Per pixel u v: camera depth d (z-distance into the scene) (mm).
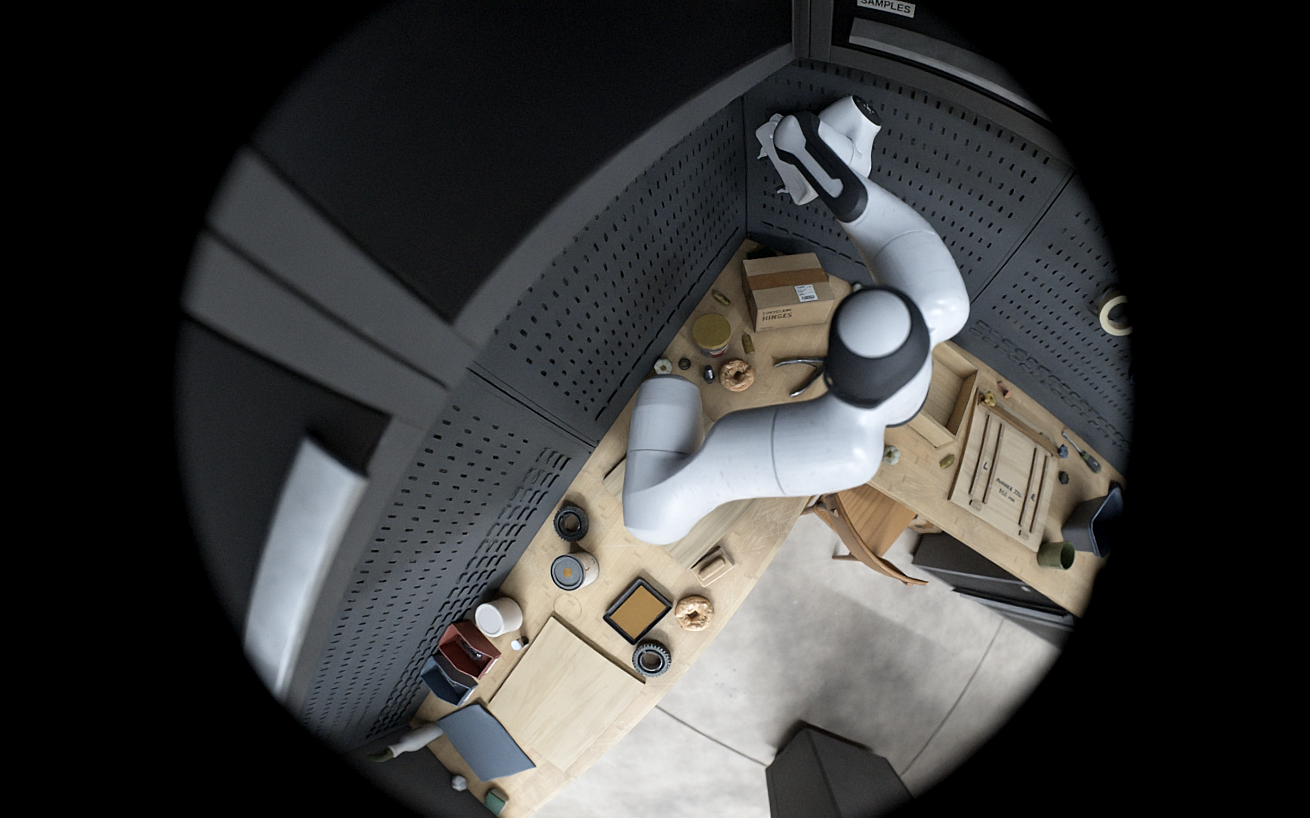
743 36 220
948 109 329
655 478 433
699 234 784
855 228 349
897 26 197
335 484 127
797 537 1529
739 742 1154
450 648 660
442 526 516
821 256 909
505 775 565
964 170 402
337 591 161
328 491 124
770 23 233
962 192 443
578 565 712
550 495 815
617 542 806
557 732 613
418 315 157
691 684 1346
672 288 814
